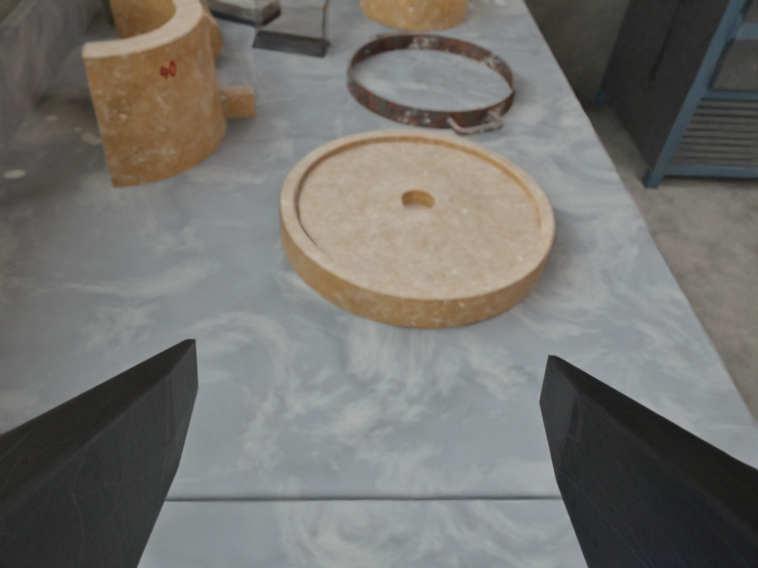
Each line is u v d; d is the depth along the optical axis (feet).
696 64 6.136
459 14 3.269
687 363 1.751
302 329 1.742
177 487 1.391
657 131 6.824
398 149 2.245
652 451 0.260
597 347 1.770
